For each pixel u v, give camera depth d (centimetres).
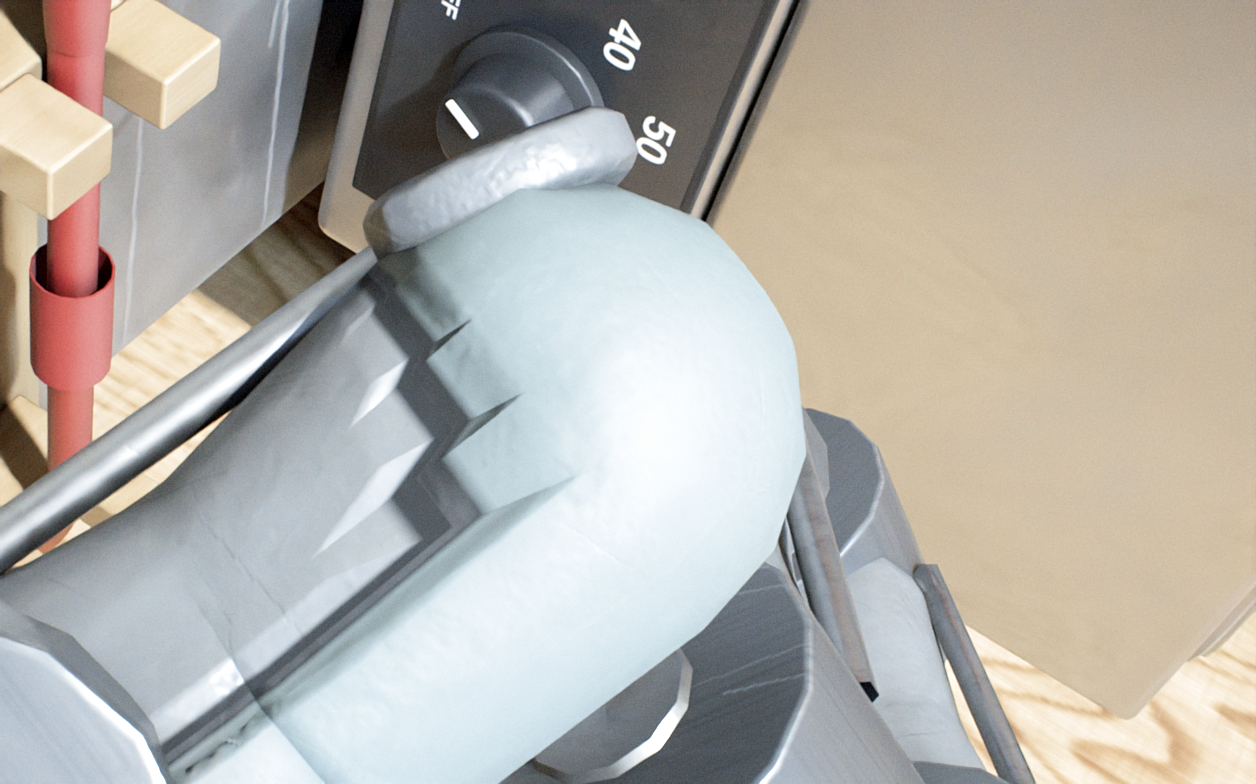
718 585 6.4
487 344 6.0
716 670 7.6
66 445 38.4
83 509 6.6
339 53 52.2
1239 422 42.0
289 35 48.8
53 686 5.6
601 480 5.9
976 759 11.0
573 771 7.6
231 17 45.3
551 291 6.0
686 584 6.2
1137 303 41.4
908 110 41.3
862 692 8.1
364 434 6.0
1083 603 47.4
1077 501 45.5
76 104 30.2
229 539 6.1
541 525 5.9
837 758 7.5
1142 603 46.4
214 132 48.0
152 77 31.1
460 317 6.0
